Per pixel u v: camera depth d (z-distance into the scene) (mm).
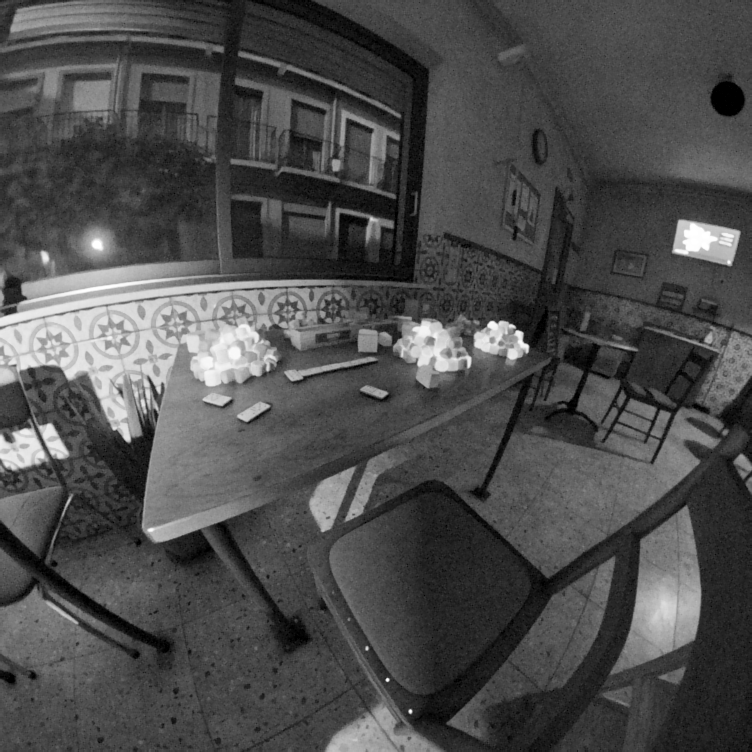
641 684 141
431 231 1160
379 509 526
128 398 551
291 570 724
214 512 195
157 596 536
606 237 2652
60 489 402
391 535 451
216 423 315
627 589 159
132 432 564
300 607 613
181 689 328
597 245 2796
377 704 382
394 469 1235
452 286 1399
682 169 1286
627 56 558
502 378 533
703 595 77
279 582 678
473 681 221
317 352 622
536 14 566
